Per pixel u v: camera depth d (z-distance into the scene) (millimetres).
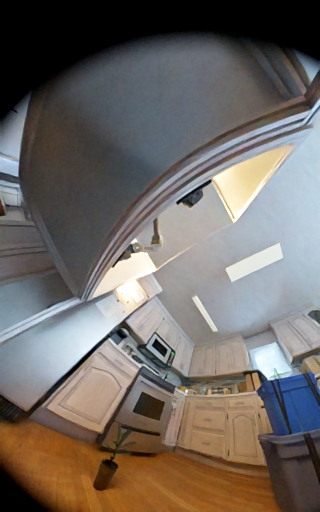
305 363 952
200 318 2464
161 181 147
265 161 212
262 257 1552
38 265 441
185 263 1913
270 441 283
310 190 886
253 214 1324
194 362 2379
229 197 685
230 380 1775
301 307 1855
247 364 1651
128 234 244
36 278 363
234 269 1742
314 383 445
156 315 2143
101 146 117
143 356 1687
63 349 418
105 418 469
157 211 219
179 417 1077
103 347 808
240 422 772
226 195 710
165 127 103
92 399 484
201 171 154
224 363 1946
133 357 1119
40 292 378
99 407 488
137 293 1365
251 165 278
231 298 2090
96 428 372
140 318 1722
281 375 1272
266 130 74
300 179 856
